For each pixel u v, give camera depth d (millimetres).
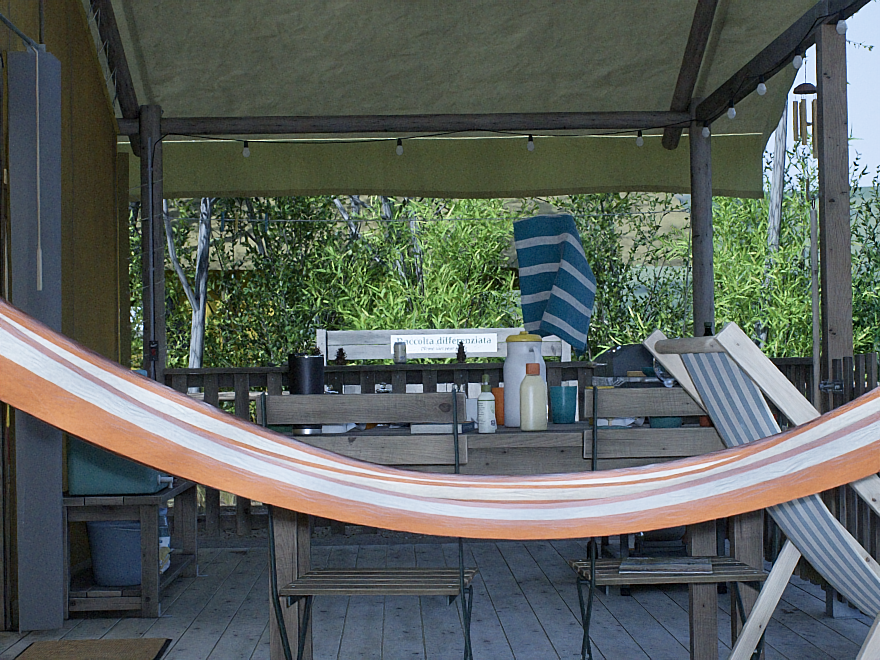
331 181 8878
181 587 7059
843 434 2058
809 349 12560
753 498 1974
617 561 3862
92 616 6272
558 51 8195
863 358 5581
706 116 8245
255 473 1986
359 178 8894
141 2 7762
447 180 8896
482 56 8211
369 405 3395
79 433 1975
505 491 2092
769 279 12582
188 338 12894
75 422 1985
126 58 8163
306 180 8874
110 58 8003
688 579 3569
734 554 4017
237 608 6412
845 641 5429
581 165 8918
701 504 1976
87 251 7532
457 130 8539
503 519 1971
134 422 2006
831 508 5941
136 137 8640
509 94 8546
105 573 6353
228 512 10654
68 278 7071
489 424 3999
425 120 8507
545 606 6326
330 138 8881
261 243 17121
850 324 5952
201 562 7957
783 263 12366
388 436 3403
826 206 5958
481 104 8621
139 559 6380
